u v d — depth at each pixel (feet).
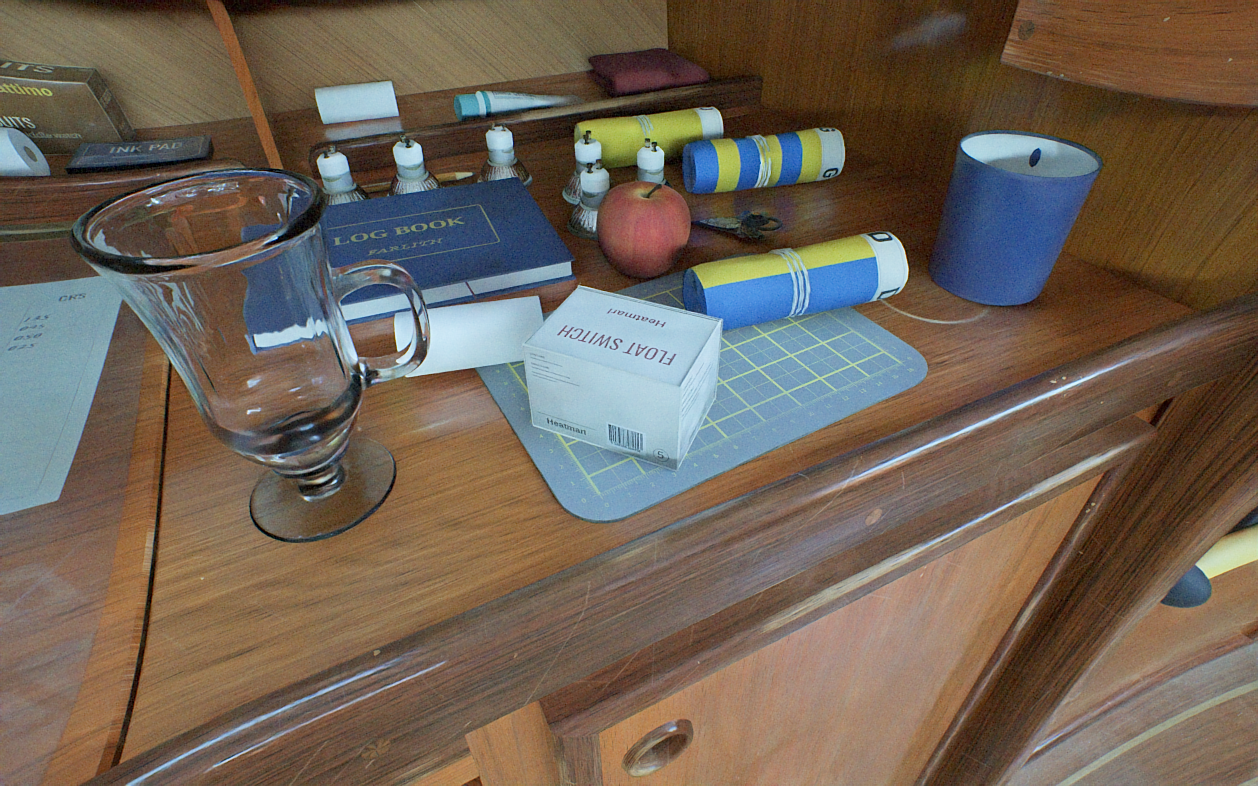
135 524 1.023
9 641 0.894
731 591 0.985
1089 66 1.251
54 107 2.106
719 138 2.114
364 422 1.197
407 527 1.014
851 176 2.054
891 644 1.533
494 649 0.795
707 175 1.860
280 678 0.834
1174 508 1.608
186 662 0.852
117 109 2.256
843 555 1.227
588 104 2.312
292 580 0.943
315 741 0.734
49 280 1.579
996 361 1.329
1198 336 1.268
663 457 1.079
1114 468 1.520
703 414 1.166
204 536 1.003
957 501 1.326
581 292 1.187
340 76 2.589
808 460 1.119
